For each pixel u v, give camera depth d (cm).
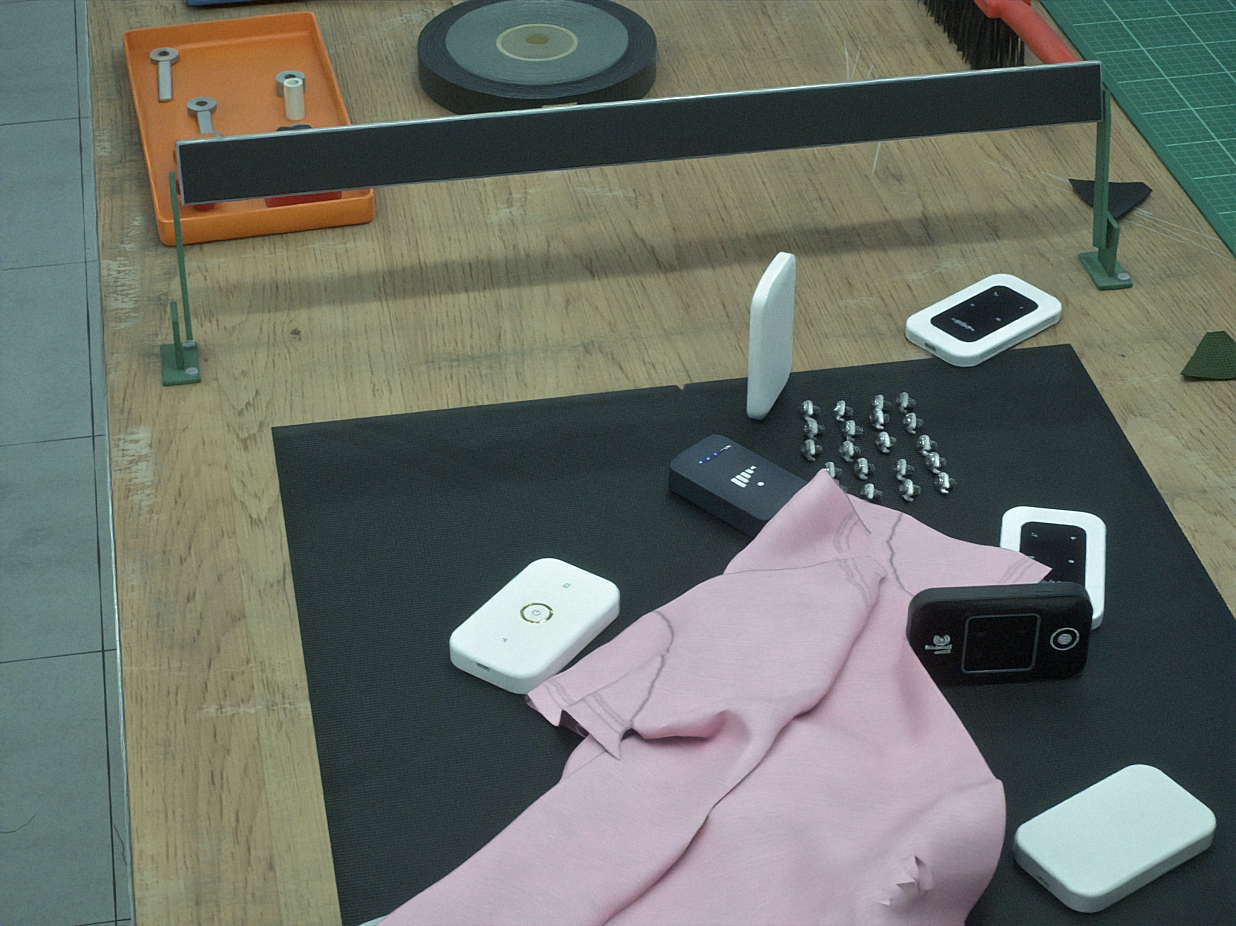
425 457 159.2
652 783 134.4
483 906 126.5
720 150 166.2
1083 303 173.7
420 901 127.9
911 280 176.0
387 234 180.7
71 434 308.0
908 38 205.2
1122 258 178.3
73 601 282.6
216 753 137.6
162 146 190.2
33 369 319.2
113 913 244.8
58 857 250.8
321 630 145.8
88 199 352.7
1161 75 199.6
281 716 140.0
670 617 145.5
